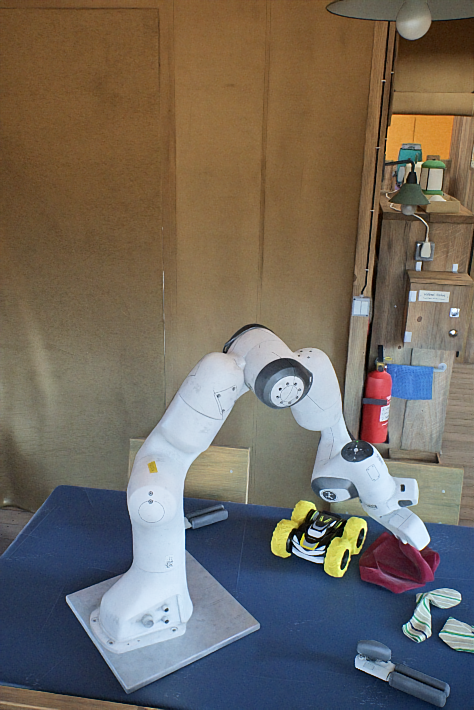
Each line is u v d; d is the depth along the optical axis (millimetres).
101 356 2865
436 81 4714
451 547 1751
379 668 1331
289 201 2503
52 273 2781
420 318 2526
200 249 2623
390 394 2679
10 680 1302
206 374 1250
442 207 2569
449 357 2723
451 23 4579
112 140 2526
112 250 2669
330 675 1336
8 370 2894
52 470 3005
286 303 2640
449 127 6997
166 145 2502
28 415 2940
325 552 1609
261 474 2920
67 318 2838
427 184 2789
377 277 2659
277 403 1242
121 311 2761
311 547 1630
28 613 1483
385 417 2695
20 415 2935
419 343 2559
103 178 2575
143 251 2653
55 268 2769
